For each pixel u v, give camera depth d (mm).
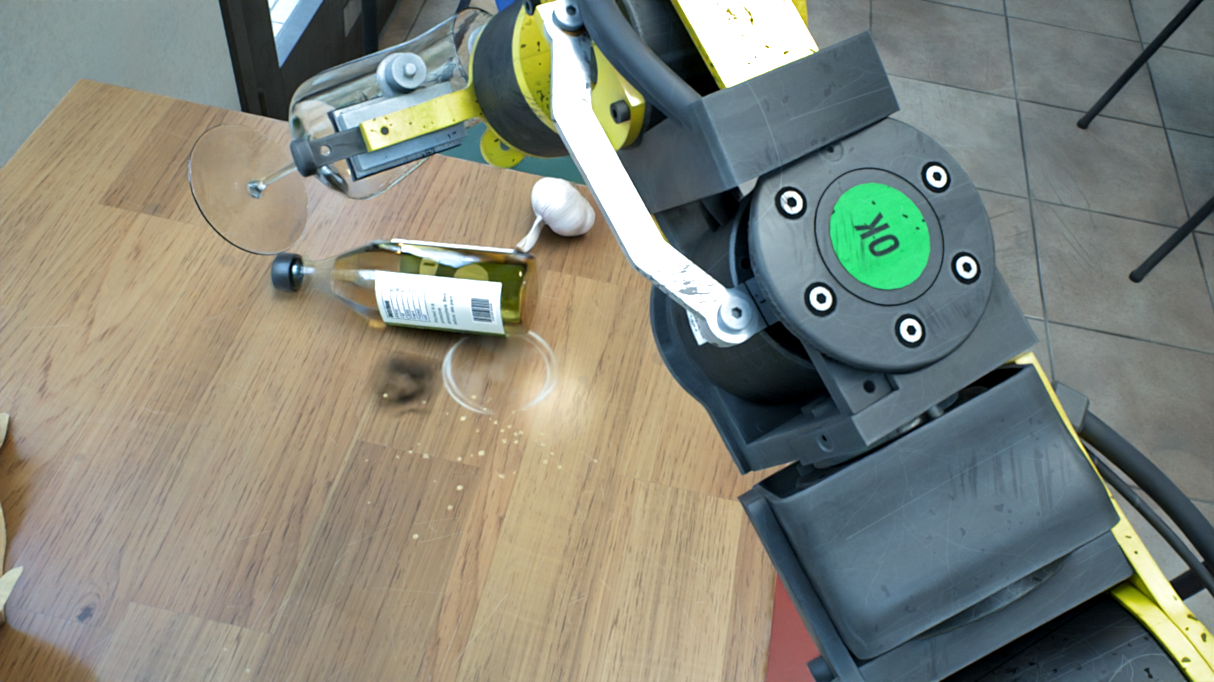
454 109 358
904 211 248
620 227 242
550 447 736
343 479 702
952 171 255
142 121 899
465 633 644
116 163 864
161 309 774
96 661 608
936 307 244
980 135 2251
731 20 252
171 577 645
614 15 239
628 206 244
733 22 252
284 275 773
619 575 680
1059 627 267
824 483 246
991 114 2303
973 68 2408
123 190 846
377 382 755
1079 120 2305
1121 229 2107
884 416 238
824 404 264
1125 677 249
